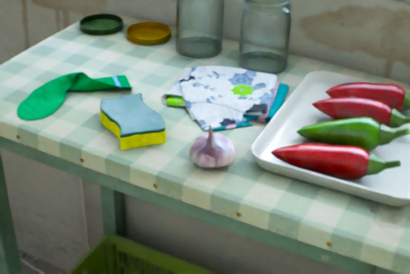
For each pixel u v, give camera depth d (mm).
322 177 819
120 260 1655
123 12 1334
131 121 914
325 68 1139
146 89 1050
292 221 781
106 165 887
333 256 830
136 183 875
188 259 1601
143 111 936
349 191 815
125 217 1636
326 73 1075
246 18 1208
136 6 1312
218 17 1235
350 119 893
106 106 947
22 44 1520
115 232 1593
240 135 939
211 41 1220
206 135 859
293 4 1149
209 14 1241
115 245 1552
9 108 986
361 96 997
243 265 1521
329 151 832
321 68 1138
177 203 916
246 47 1202
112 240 1548
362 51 1129
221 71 1064
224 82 1041
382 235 757
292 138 931
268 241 870
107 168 888
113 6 1339
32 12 1455
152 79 1080
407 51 1087
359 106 942
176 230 1570
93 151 892
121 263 1578
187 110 996
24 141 948
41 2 1428
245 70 1064
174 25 1291
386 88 994
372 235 757
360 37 1118
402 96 987
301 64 1149
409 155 902
